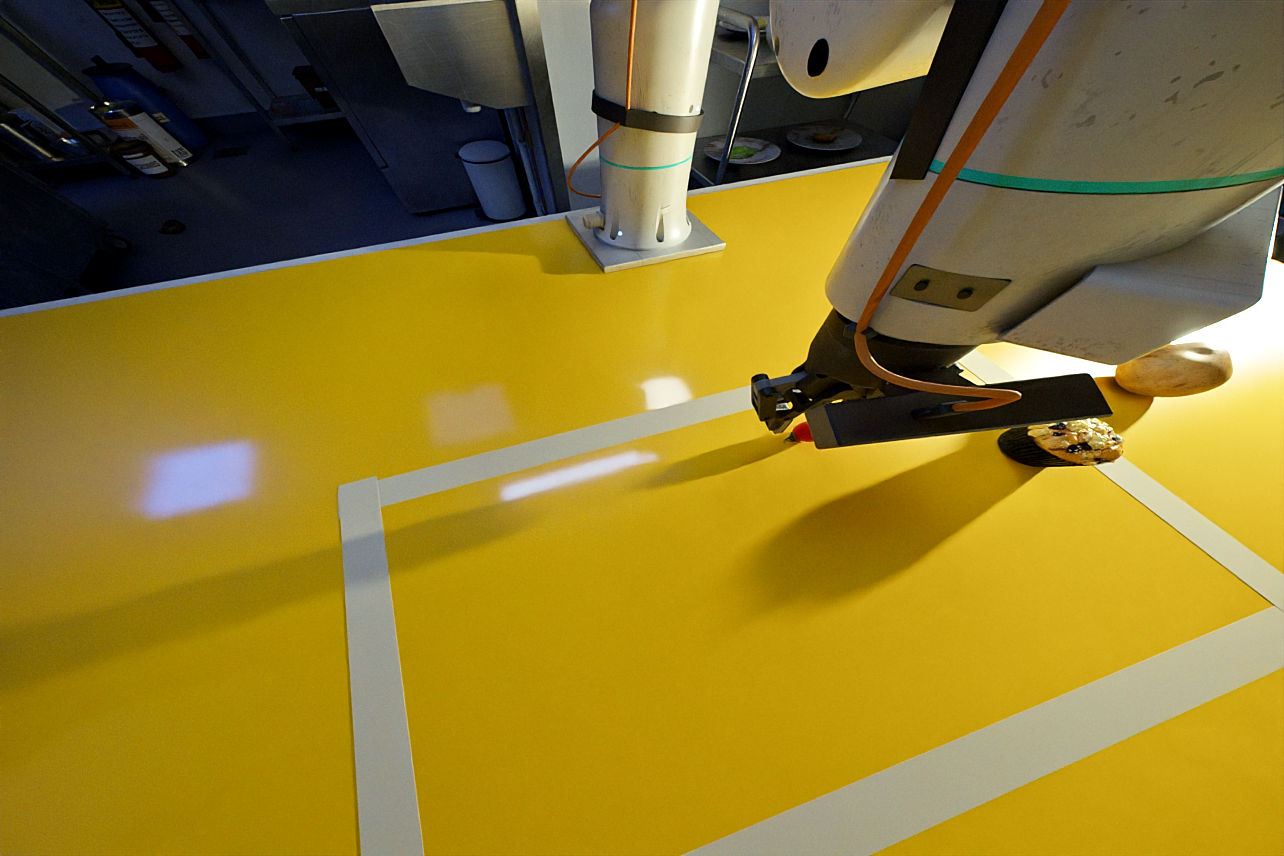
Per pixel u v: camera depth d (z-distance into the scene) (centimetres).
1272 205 10.9
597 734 24.5
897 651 26.6
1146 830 21.5
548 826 22.2
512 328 46.1
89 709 25.8
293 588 29.9
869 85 13.0
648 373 41.5
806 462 35.0
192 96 247.7
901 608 28.1
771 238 55.6
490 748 24.2
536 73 103.9
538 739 24.4
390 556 31.1
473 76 105.5
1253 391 38.4
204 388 41.8
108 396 41.5
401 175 176.4
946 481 33.7
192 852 21.9
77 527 33.1
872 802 22.4
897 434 16.4
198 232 196.1
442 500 33.7
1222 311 9.3
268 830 22.3
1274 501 32.0
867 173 66.2
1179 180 8.2
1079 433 30.4
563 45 100.0
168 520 33.3
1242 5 6.0
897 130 155.9
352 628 28.2
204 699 26.0
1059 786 22.6
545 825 22.2
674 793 22.8
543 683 26.0
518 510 33.1
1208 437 35.5
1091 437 29.9
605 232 52.6
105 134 232.8
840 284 15.9
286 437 37.9
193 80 241.1
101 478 35.8
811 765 23.4
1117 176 8.4
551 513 32.8
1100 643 26.6
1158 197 8.5
